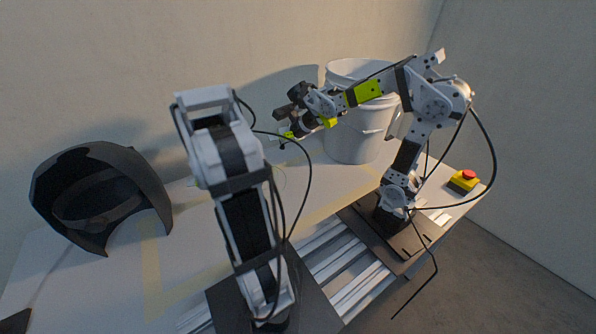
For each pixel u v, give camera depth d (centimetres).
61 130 59.3
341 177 83.9
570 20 95.6
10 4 44.5
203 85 74.8
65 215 52.2
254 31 75.3
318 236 59.2
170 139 77.8
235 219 28.8
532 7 103.0
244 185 23.2
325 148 95.5
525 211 134.0
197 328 43.4
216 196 22.2
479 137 140.0
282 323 37.5
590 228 113.4
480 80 129.1
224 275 54.5
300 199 74.8
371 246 56.2
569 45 98.2
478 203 155.1
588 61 95.5
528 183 127.9
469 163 150.5
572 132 106.7
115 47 57.0
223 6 66.2
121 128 67.3
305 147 100.1
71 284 52.6
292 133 64.8
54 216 49.2
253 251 32.9
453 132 151.9
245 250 32.0
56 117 57.4
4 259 67.3
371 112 73.2
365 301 50.2
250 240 31.7
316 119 58.2
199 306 45.7
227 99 25.9
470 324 112.6
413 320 113.8
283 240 32.9
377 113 73.8
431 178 83.9
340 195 76.4
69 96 56.7
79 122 60.6
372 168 88.4
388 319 114.1
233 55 75.4
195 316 44.9
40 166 43.5
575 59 98.2
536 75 109.8
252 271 33.1
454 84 35.4
